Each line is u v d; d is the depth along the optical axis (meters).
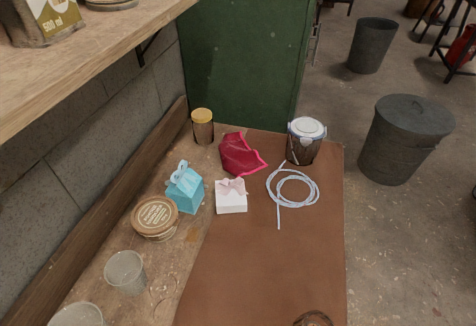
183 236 0.707
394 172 1.854
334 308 0.584
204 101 1.130
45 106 0.272
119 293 0.604
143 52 0.754
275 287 0.614
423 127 1.591
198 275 0.632
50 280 0.543
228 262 0.655
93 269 0.642
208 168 0.884
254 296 0.600
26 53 0.325
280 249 0.682
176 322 0.563
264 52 0.923
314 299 0.597
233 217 0.747
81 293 0.603
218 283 0.619
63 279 0.578
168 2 0.487
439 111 1.700
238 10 0.850
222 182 0.776
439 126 1.599
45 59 0.314
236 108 1.115
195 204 0.742
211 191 0.815
